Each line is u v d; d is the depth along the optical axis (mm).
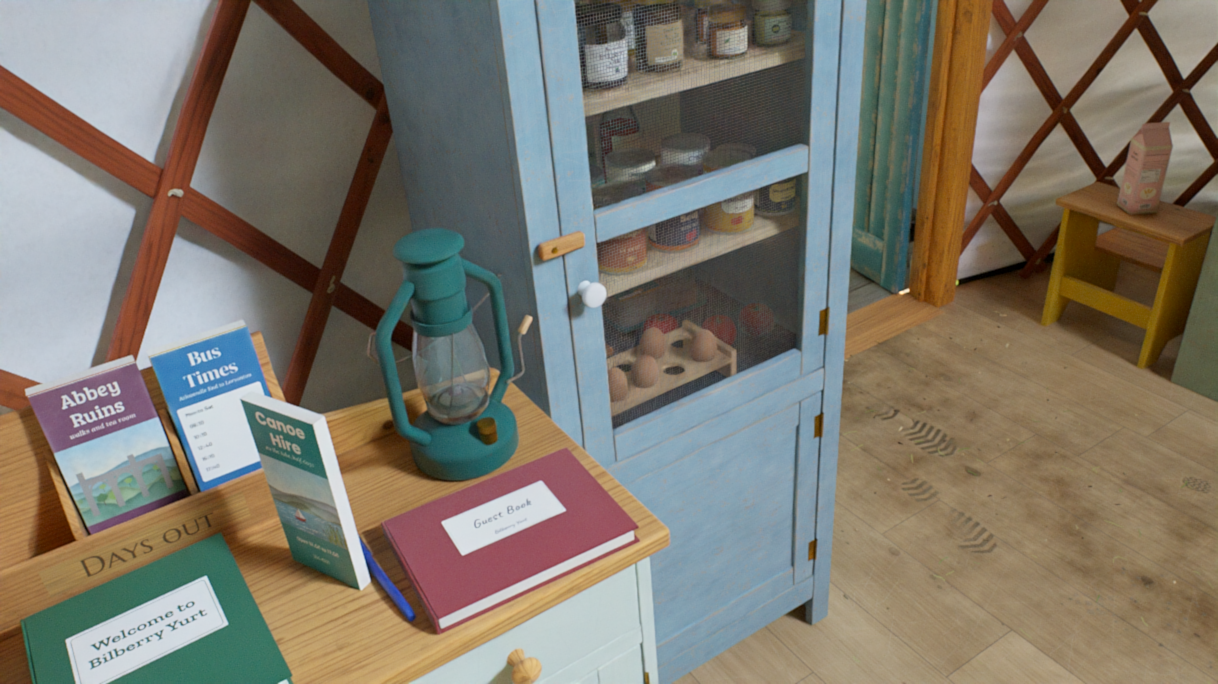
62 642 881
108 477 972
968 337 2771
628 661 1096
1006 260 3031
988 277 3075
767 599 1764
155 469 995
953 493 2197
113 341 1252
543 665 1013
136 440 976
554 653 1015
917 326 2845
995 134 2794
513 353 1323
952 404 2495
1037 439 2344
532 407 1220
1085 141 2869
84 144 1175
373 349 1742
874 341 2787
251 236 1422
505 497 1036
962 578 1970
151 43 1260
